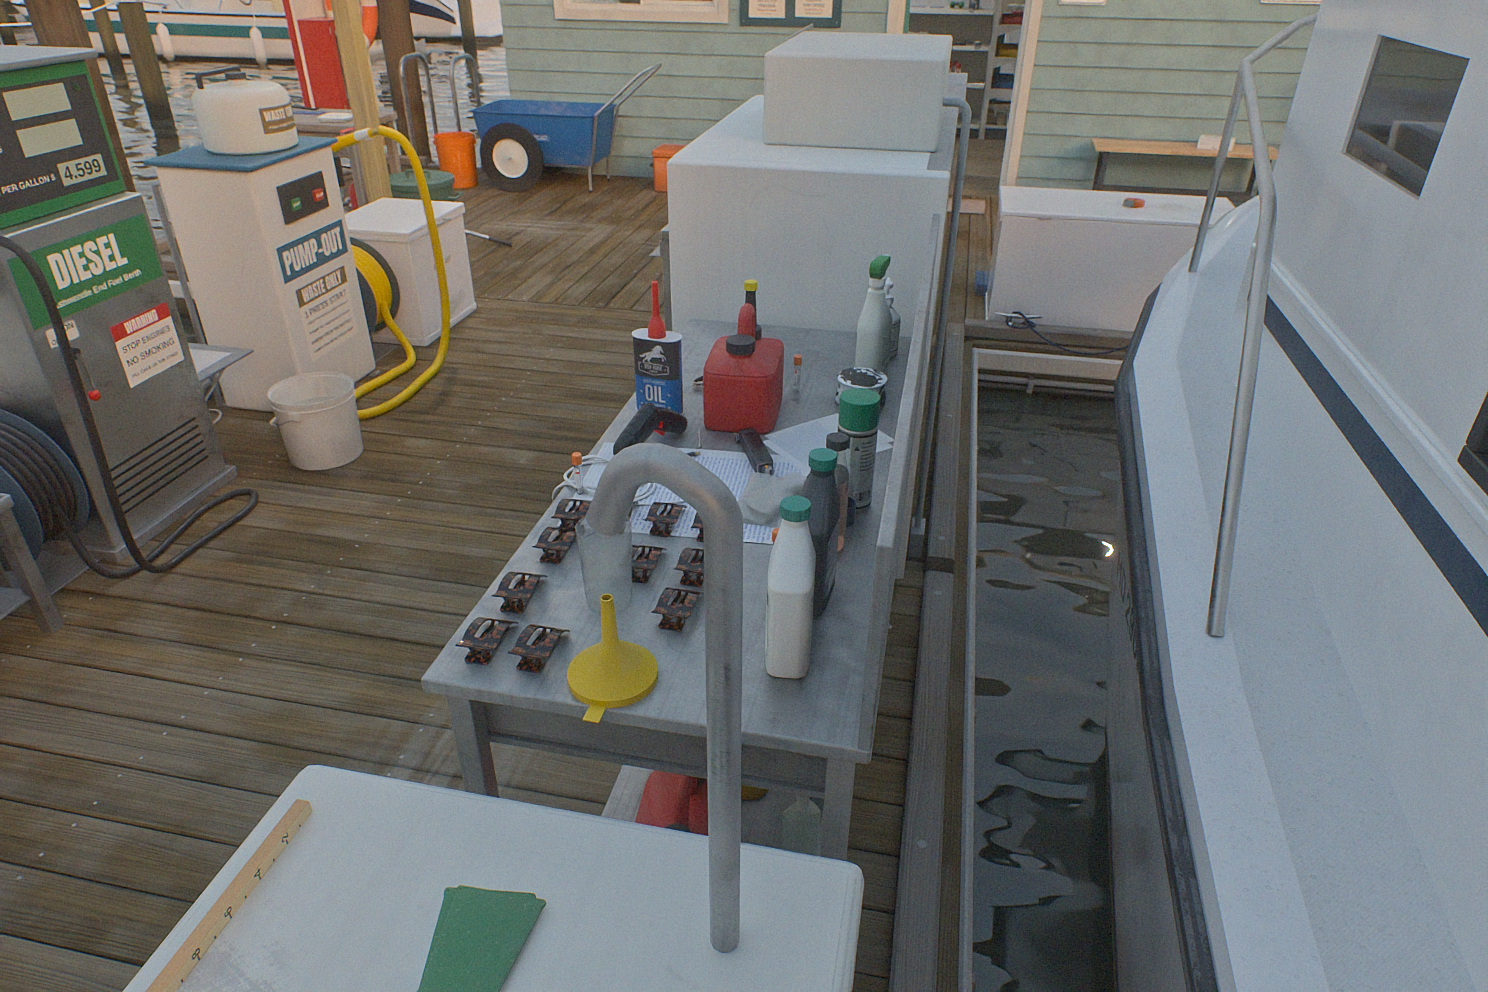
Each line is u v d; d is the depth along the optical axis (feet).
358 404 13.224
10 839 6.925
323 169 12.504
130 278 9.720
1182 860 3.950
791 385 6.849
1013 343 15.340
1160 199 15.411
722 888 3.166
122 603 9.332
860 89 7.818
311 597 9.431
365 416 12.772
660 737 4.313
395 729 7.895
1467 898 3.390
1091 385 15.225
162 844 6.896
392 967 3.291
